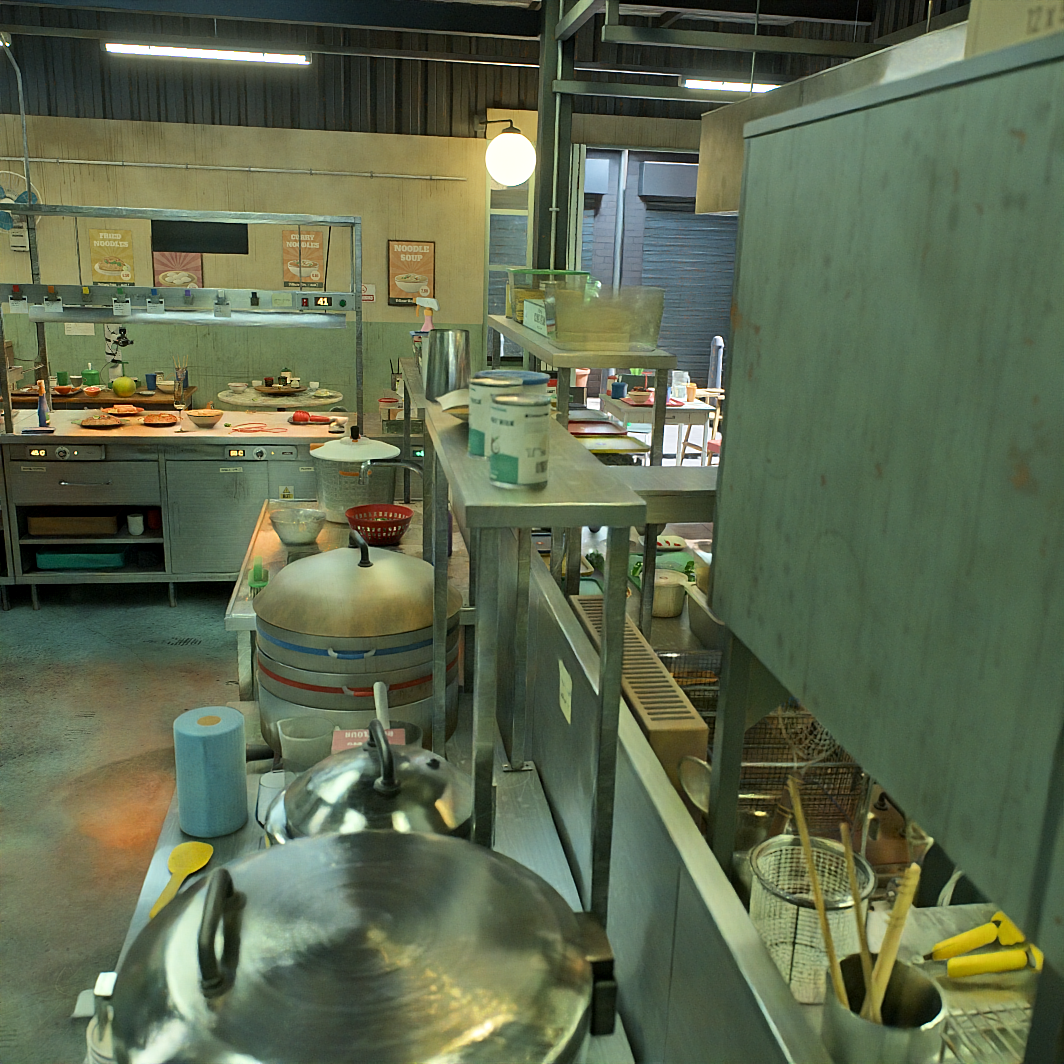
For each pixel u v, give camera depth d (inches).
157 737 155.26
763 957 40.47
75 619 200.87
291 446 200.45
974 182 27.40
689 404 299.97
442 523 77.72
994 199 26.55
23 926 112.33
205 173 307.38
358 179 314.59
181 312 201.06
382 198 317.13
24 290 185.91
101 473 197.48
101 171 302.81
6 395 190.24
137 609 207.32
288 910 40.73
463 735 105.51
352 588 89.36
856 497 34.09
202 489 202.32
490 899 41.97
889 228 31.80
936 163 29.19
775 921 52.75
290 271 318.30
